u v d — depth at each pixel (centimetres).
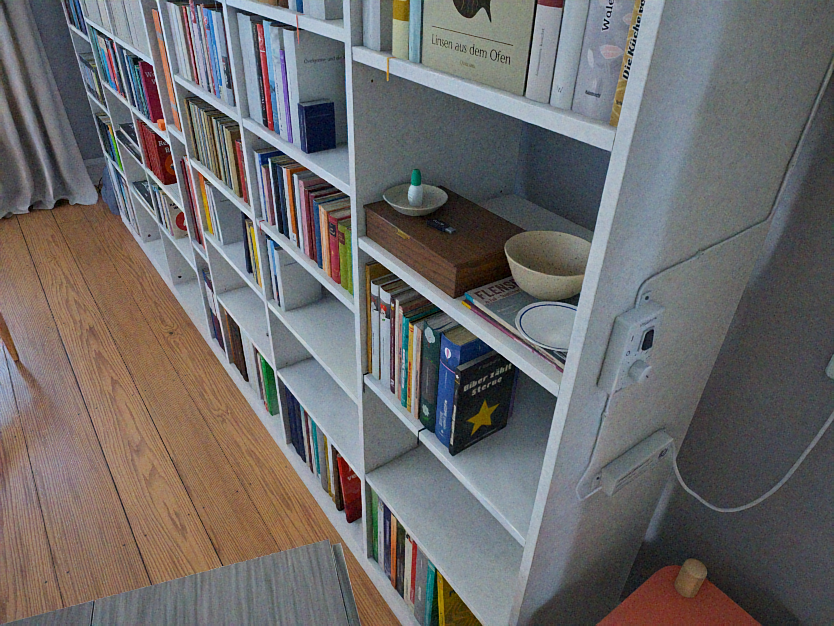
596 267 62.3
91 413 216.0
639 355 72.4
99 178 392.8
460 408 99.2
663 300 74.7
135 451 201.6
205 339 253.4
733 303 90.3
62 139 353.1
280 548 172.5
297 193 125.4
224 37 133.0
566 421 74.6
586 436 80.8
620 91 55.1
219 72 141.8
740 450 103.6
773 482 100.2
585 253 88.9
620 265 63.9
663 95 53.7
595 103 58.4
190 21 147.3
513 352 79.0
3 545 170.7
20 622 79.1
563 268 91.5
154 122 211.1
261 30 115.8
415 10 75.7
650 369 72.3
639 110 52.6
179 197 217.7
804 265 85.3
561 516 89.8
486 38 67.5
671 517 121.9
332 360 141.7
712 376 103.5
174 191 222.0
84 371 235.4
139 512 181.3
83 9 247.1
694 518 116.9
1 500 183.5
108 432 208.5
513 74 65.8
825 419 89.7
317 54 110.0
